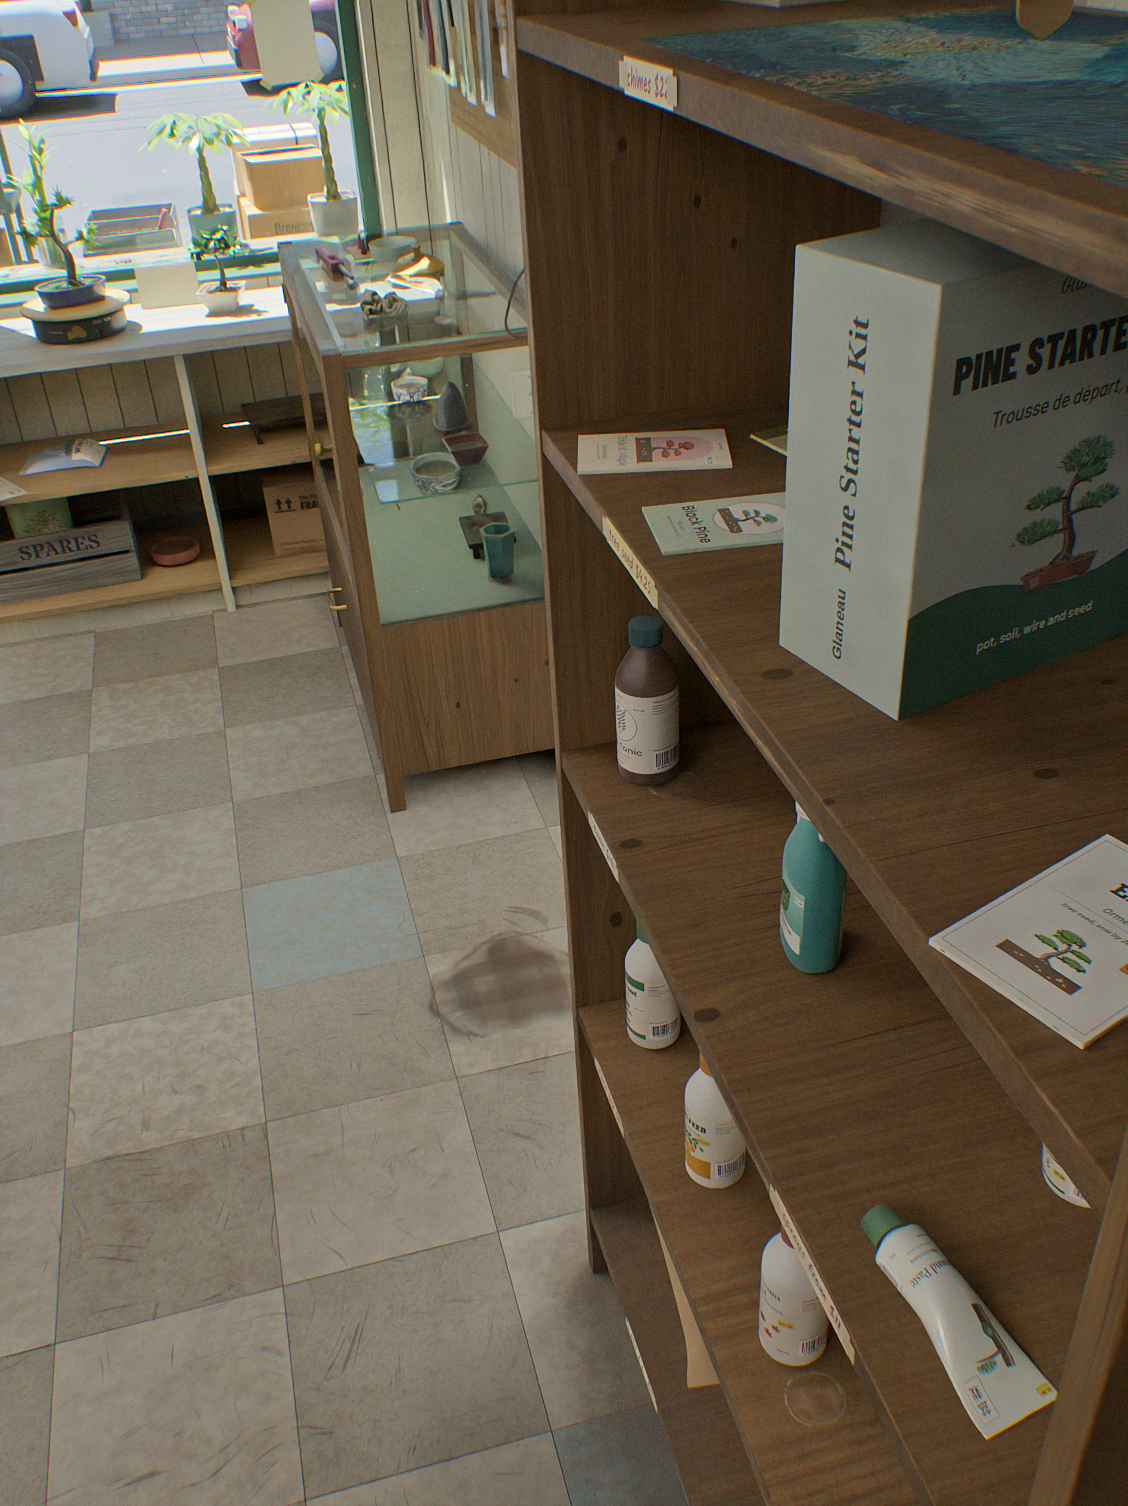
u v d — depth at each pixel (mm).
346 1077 2182
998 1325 804
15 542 3435
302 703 3183
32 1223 1976
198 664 3371
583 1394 1709
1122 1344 510
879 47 735
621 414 1202
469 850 2669
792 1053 1014
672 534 982
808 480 763
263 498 3918
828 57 712
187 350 3213
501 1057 2200
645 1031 1499
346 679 3267
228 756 3007
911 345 658
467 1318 1807
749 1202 1337
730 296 1170
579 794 1328
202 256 3333
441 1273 1867
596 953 1538
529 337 1159
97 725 3150
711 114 675
